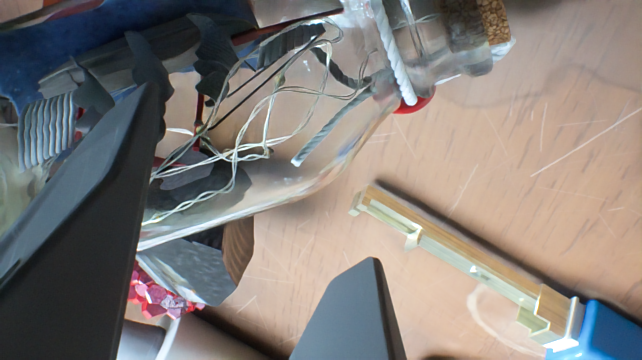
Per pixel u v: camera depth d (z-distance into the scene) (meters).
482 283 0.322
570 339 0.297
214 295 0.317
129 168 0.145
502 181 0.272
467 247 0.295
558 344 0.300
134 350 0.410
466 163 0.271
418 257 0.323
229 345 0.423
